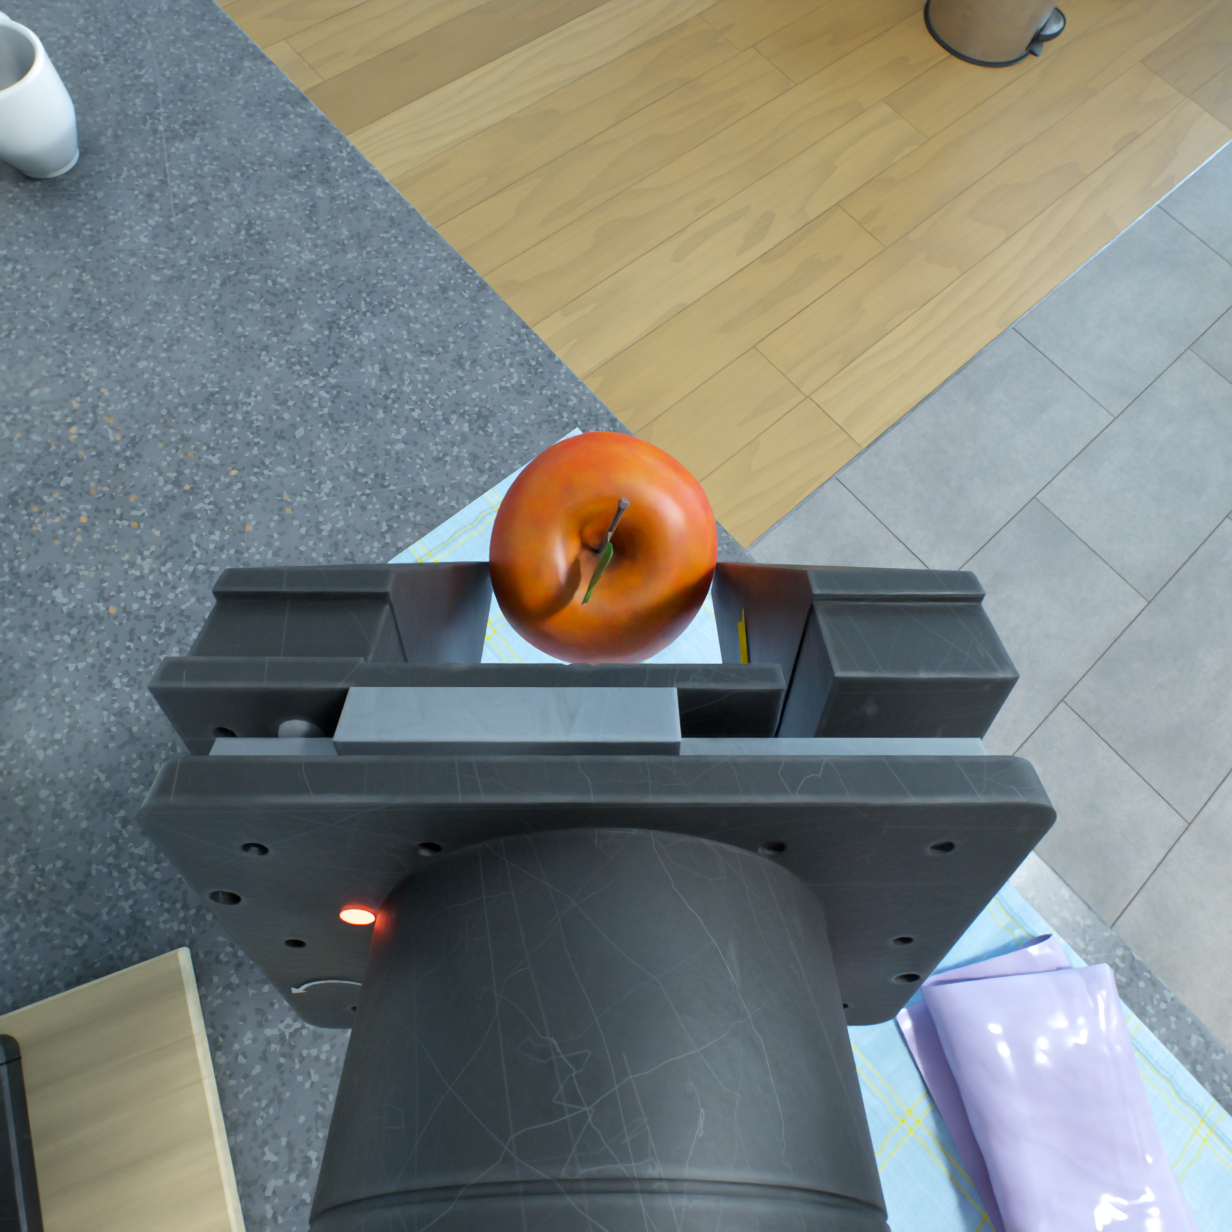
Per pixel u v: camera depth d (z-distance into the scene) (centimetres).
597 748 8.6
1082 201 178.9
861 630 10.3
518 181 163.7
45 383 39.1
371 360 41.4
